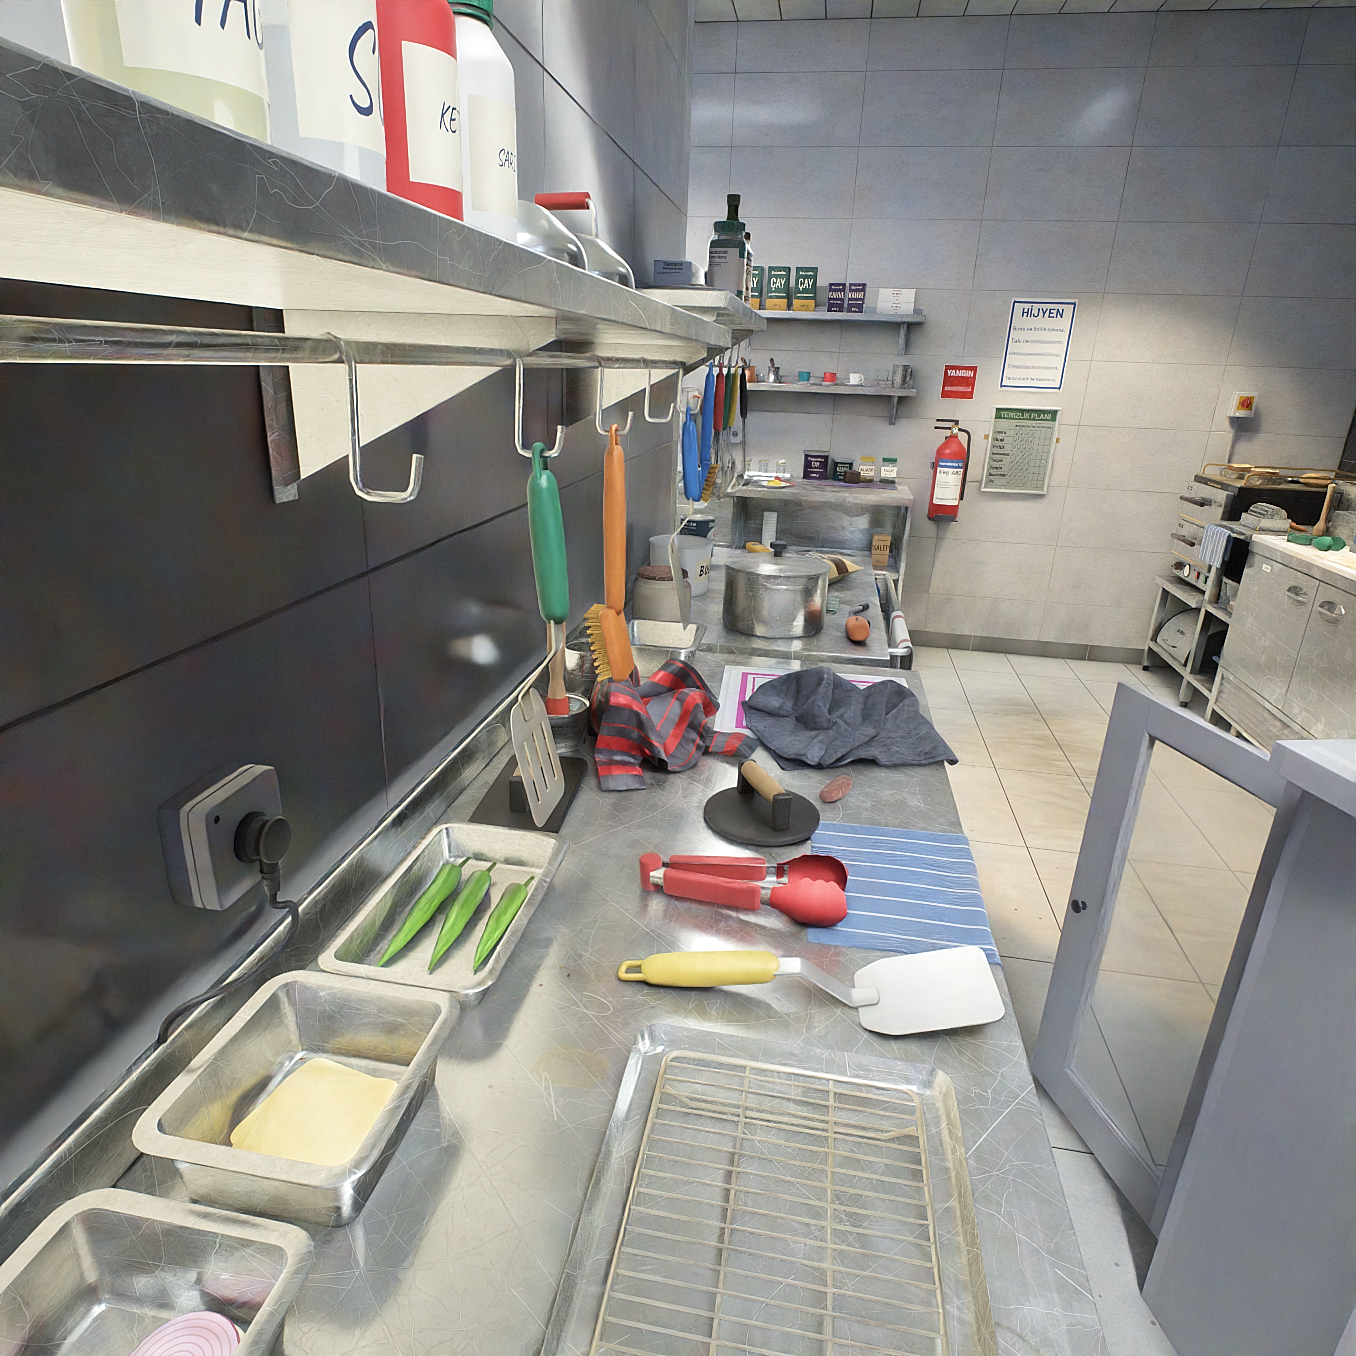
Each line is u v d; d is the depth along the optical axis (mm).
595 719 1253
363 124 421
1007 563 4569
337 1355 488
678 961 782
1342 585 2828
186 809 618
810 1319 515
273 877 668
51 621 522
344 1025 685
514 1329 505
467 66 565
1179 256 3985
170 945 650
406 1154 613
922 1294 531
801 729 1316
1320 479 3689
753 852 1011
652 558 2120
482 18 574
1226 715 3534
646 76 1830
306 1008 688
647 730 1178
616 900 911
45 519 511
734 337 2268
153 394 584
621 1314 514
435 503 1025
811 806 1096
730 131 4135
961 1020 723
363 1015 680
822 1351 498
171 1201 502
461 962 807
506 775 1151
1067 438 4320
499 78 578
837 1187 575
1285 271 3933
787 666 1648
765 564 1807
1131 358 4155
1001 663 4558
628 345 1425
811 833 1045
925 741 1281
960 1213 580
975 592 4648
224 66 327
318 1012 686
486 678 1241
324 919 816
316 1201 546
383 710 945
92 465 540
